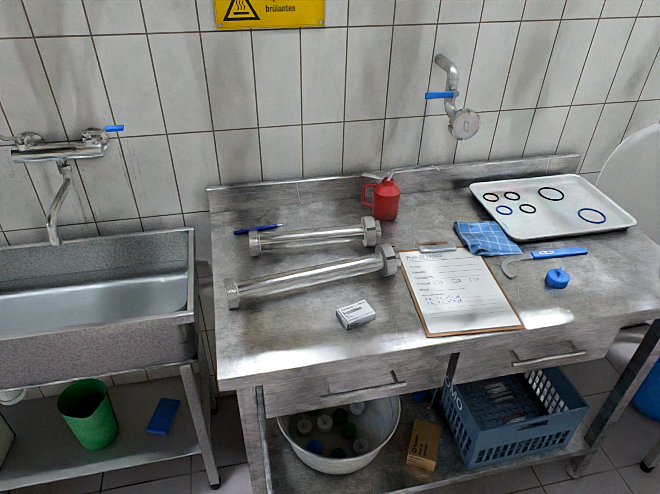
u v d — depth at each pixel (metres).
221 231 1.354
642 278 1.233
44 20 1.074
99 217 1.386
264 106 1.298
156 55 1.166
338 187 1.466
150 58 1.167
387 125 1.411
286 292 1.164
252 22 1.166
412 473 1.539
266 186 1.411
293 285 1.128
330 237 1.265
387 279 1.210
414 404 1.739
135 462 1.514
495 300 1.148
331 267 1.151
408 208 1.468
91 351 1.177
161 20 1.124
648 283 1.219
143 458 1.525
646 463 1.753
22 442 1.558
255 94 1.274
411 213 1.447
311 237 1.258
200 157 1.345
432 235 1.361
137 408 1.665
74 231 1.396
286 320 1.092
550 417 1.464
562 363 1.296
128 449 1.547
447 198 1.518
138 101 1.220
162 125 1.269
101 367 1.216
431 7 1.239
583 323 1.120
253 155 1.376
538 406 1.738
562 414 1.471
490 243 1.307
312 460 1.474
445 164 1.538
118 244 1.405
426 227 1.391
